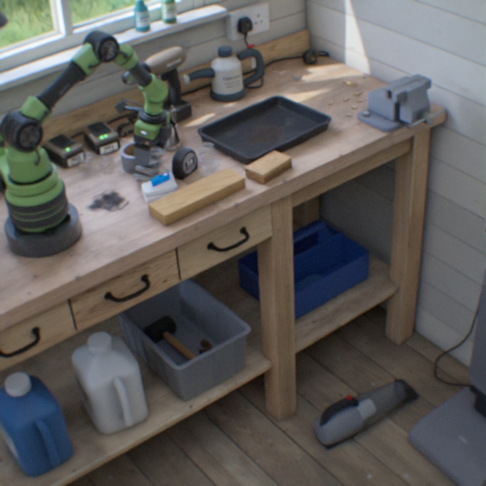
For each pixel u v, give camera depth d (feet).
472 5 6.736
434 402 8.373
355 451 7.907
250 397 8.612
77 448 7.079
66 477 6.804
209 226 6.240
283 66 8.457
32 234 5.850
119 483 7.721
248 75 8.309
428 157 8.003
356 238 9.562
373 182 8.883
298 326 8.296
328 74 8.234
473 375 7.495
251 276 8.550
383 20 7.721
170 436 8.209
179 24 7.410
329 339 9.292
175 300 8.424
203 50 8.007
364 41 8.071
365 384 8.666
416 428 7.871
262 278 7.357
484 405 7.710
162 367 7.512
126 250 5.884
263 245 7.104
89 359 6.962
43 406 6.576
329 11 8.311
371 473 7.662
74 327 5.964
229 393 8.677
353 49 8.258
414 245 8.400
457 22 6.962
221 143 6.889
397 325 9.000
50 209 5.761
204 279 9.021
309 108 7.352
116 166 6.903
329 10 8.304
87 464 6.921
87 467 6.893
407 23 7.475
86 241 6.006
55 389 7.709
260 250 7.183
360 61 8.248
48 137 7.264
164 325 8.132
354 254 8.922
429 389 8.534
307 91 7.918
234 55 8.200
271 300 7.384
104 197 6.497
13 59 6.771
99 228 6.138
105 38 5.610
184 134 7.308
